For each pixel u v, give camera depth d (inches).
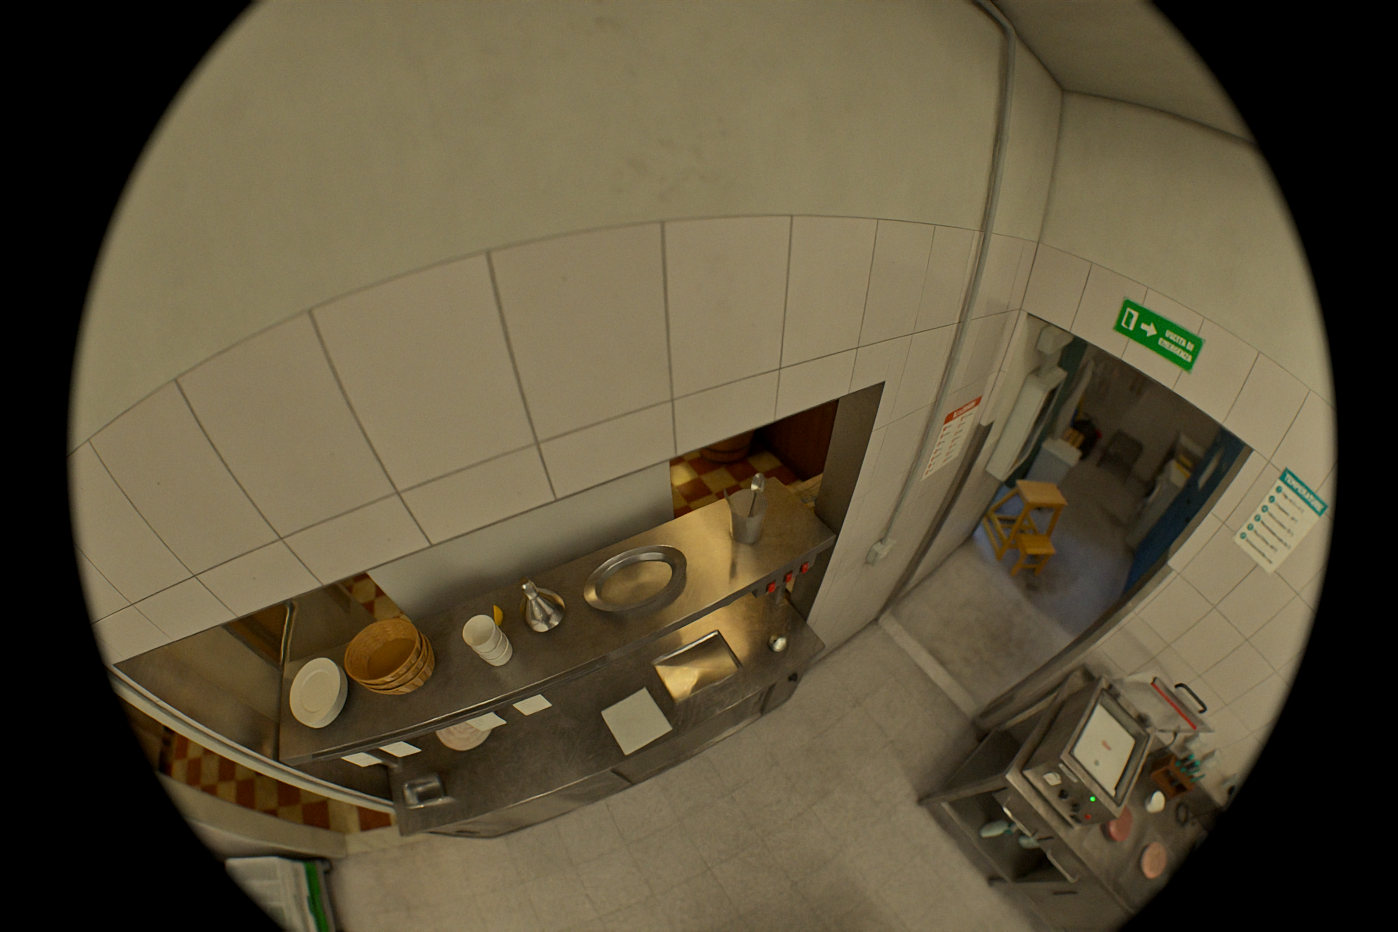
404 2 6.12
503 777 39.62
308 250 9.48
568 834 55.36
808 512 49.35
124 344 5.13
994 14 14.78
